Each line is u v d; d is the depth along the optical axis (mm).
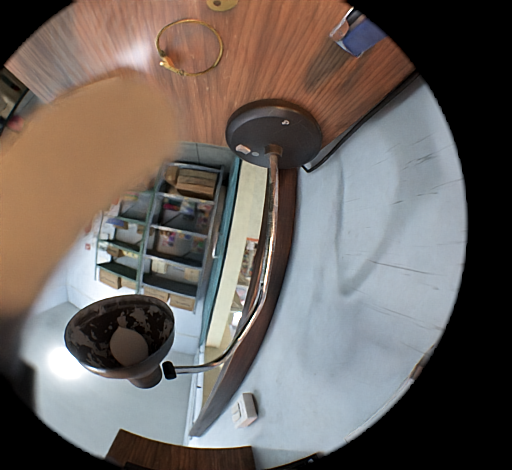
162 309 148
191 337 2043
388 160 61
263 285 169
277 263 266
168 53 73
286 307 226
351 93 57
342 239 137
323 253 171
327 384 56
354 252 112
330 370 68
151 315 151
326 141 146
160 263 1939
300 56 51
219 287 1216
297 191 280
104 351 93
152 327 143
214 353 1065
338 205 152
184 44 64
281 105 111
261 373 193
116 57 64
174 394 1031
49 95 70
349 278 110
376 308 58
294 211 274
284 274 264
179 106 158
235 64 84
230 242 1247
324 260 165
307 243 218
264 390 148
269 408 100
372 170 88
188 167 1831
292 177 280
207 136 224
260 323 255
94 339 95
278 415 72
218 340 1167
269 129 145
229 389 235
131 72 92
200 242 1783
